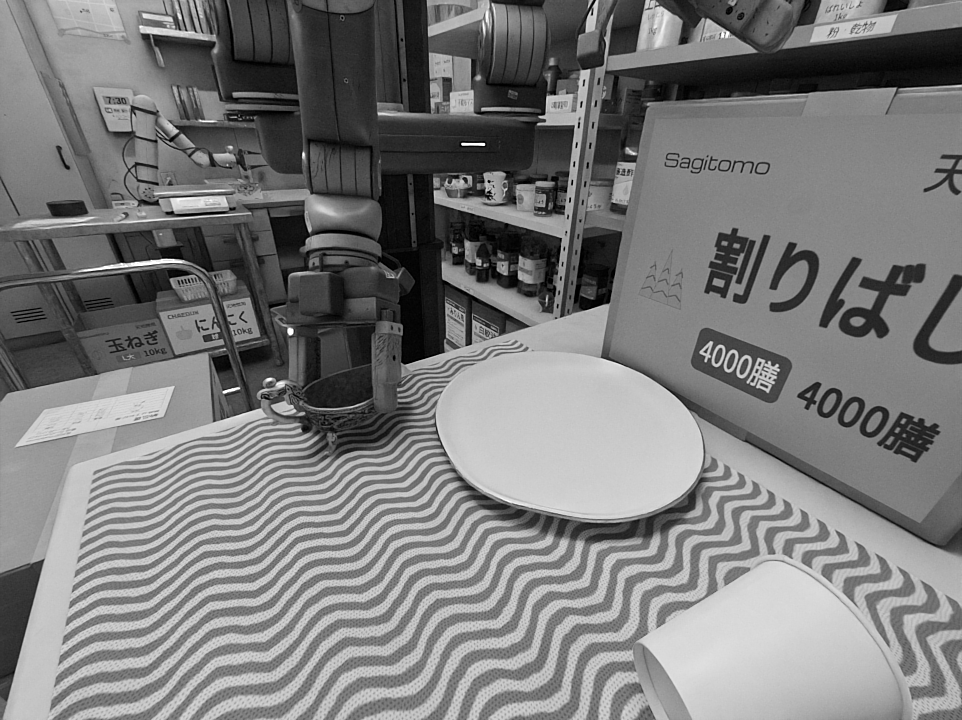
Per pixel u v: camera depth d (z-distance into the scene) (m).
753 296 0.363
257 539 0.296
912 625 0.253
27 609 0.473
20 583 0.458
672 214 0.407
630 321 0.483
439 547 0.294
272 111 0.516
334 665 0.227
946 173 0.252
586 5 1.173
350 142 0.361
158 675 0.222
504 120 0.638
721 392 0.410
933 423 0.285
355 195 0.379
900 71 0.928
